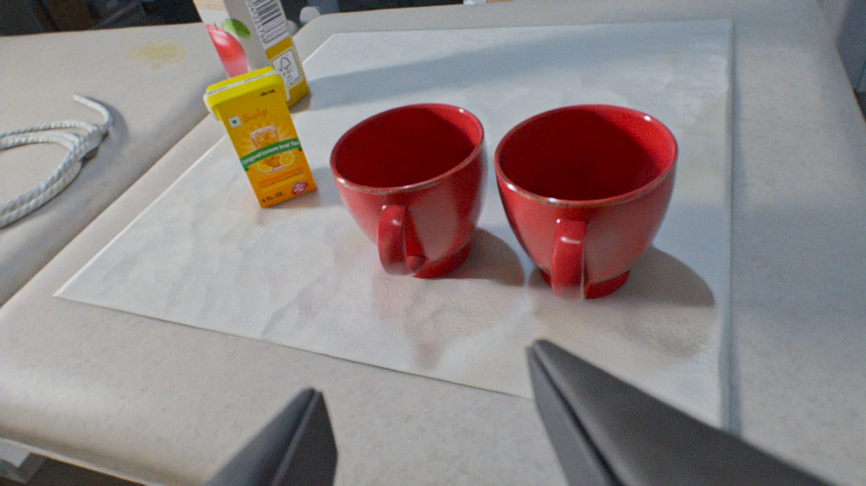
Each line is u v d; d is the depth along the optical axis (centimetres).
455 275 40.6
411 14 80.8
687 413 6.9
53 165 66.2
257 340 39.5
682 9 66.0
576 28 67.2
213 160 59.5
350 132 39.3
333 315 39.8
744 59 55.3
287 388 36.1
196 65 81.3
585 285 32.3
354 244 45.2
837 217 38.3
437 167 42.8
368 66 69.9
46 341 43.5
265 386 36.5
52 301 46.9
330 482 9.9
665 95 52.9
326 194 51.1
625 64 58.6
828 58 53.6
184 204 54.2
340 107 63.2
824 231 37.6
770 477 5.4
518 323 36.4
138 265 48.3
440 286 40.0
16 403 40.5
